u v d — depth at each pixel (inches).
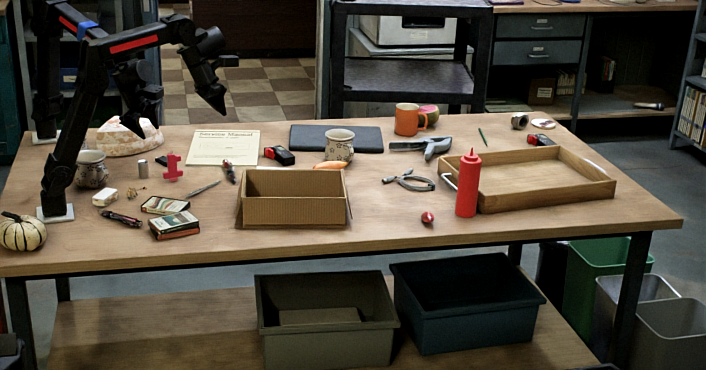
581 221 87.39
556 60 186.41
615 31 212.23
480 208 88.36
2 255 76.48
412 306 105.15
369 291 110.26
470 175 85.21
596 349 111.71
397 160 101.09
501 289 115.31
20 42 165.18
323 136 105.49
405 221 85.90
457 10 137.06
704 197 172.06
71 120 80.59
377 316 108.79
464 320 103.10
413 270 112.14
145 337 105.46
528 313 105.38
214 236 81.37
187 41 82.89
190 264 81.10
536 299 104.43
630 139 202.35
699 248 151.06
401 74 153.13
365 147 102.73
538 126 113.56
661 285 111.12
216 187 91.96
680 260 146.60
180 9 315.71
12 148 171.00
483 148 105.83
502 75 210.53
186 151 101.31
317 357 99.61
